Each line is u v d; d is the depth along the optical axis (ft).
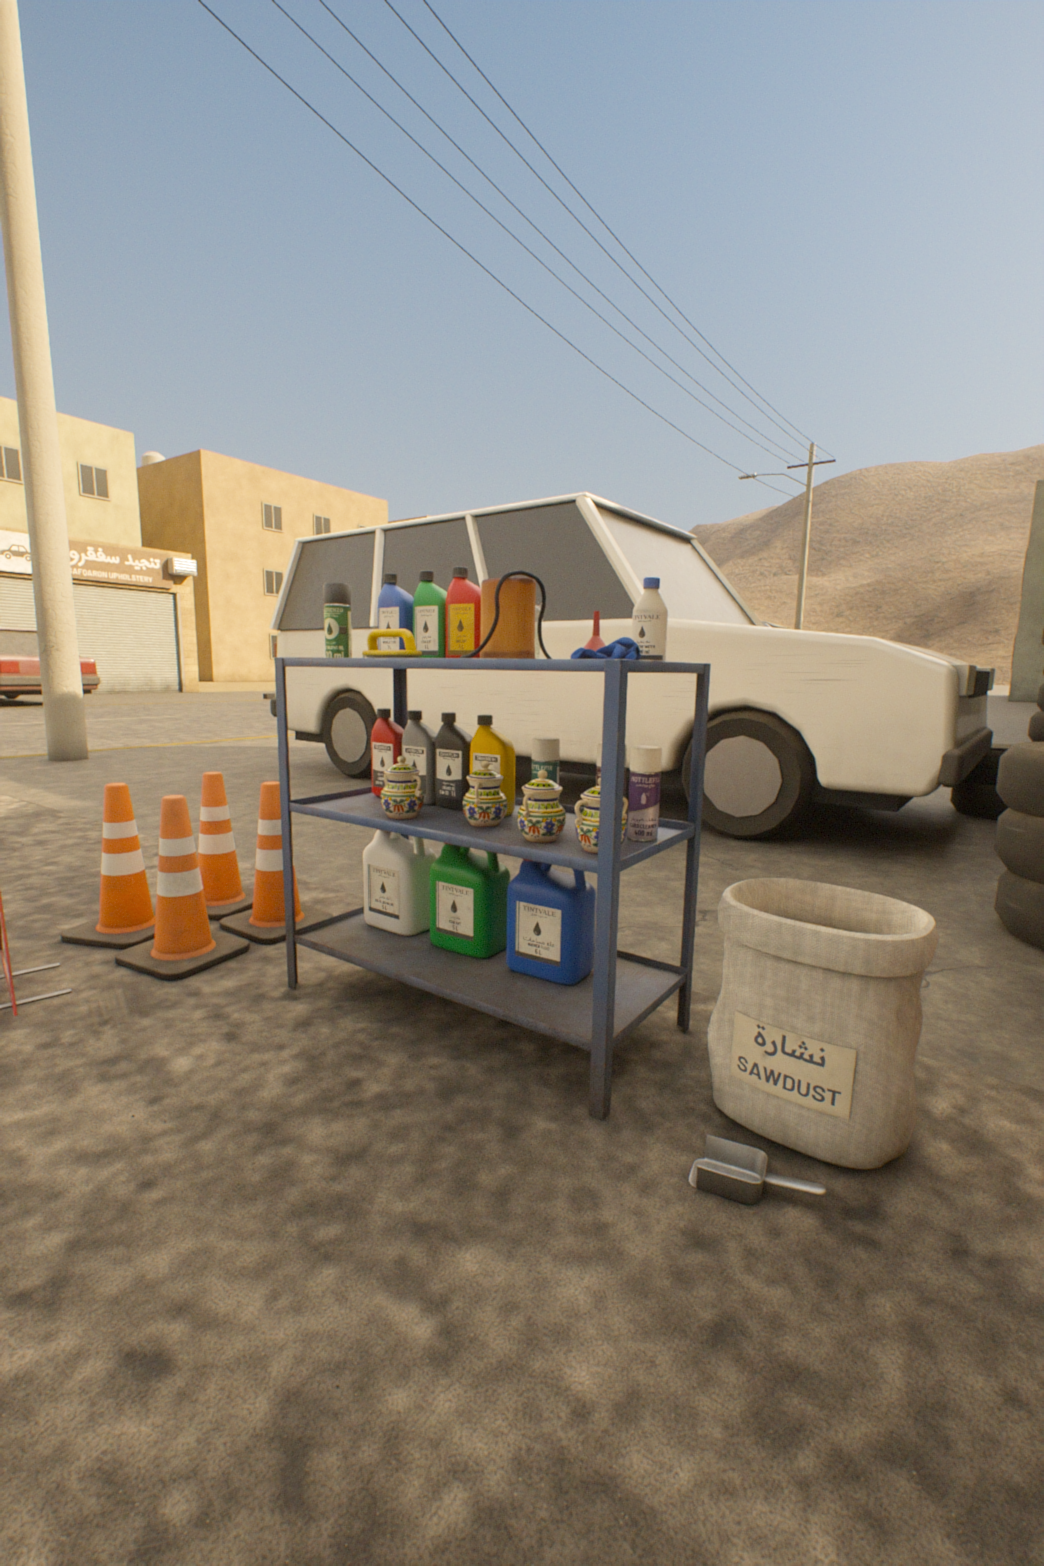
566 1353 2.784
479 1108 4.324
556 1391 2.637
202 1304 2.968
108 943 6.636
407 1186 3.661
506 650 4.544
